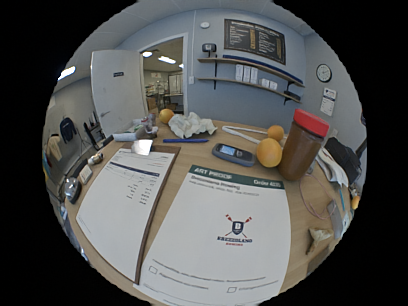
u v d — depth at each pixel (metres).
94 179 0.118
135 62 0.811
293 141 0.123
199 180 0.167
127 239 0.058
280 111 1.093
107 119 0.790
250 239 0.080
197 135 0.299
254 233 0.086
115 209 0.090
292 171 0.134
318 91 0.402
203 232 0.094
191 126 0.346
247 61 0.687
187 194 0.143
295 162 0.124
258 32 0.383
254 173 0.180
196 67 0.983
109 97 0.699
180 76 2.908
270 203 0.122
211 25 0.463
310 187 0.124
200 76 1.067
